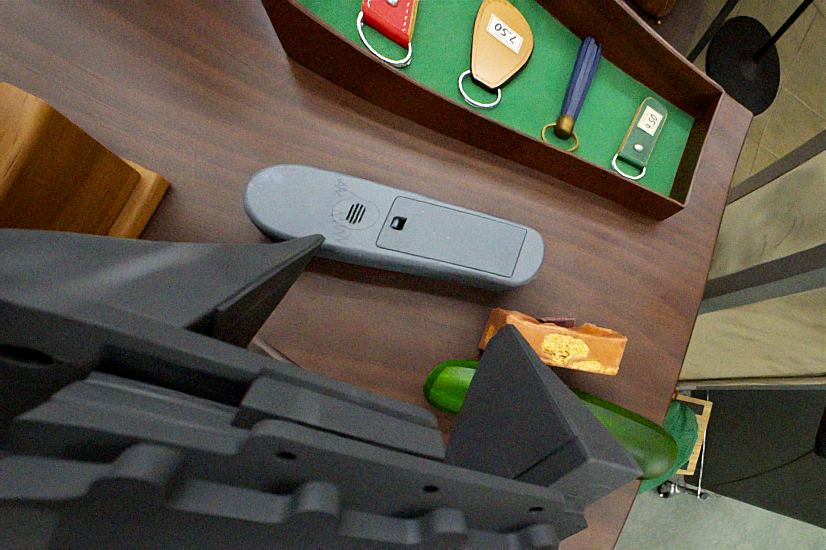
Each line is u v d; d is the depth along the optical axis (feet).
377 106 0.682
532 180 0.792
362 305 0.704
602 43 0.790
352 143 0.672
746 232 1.259
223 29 0.610
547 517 0.234
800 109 5.105
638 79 0.841
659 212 0.853
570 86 0.761
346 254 0.620
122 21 0.578
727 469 3.576
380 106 0.679
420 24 0.686
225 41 0.611
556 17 0.769
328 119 0.657
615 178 0.760
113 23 0.576
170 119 0.589
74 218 0.505
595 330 0.712
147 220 0.577
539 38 0.761
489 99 0.733
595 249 0.847
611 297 0.865
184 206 0.596
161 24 0.590
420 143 0.711
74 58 0.563
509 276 0.700
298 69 0.640
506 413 0.388
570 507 0.261
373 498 0.183
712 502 4.867
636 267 0.882
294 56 0.629
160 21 0.590
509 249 0.697
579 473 0.307
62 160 0.477
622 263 0.870
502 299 0.788
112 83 0.572
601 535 0.891
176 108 0.591
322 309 0.682
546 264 0.813
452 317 0.759
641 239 0.884
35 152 0.457
